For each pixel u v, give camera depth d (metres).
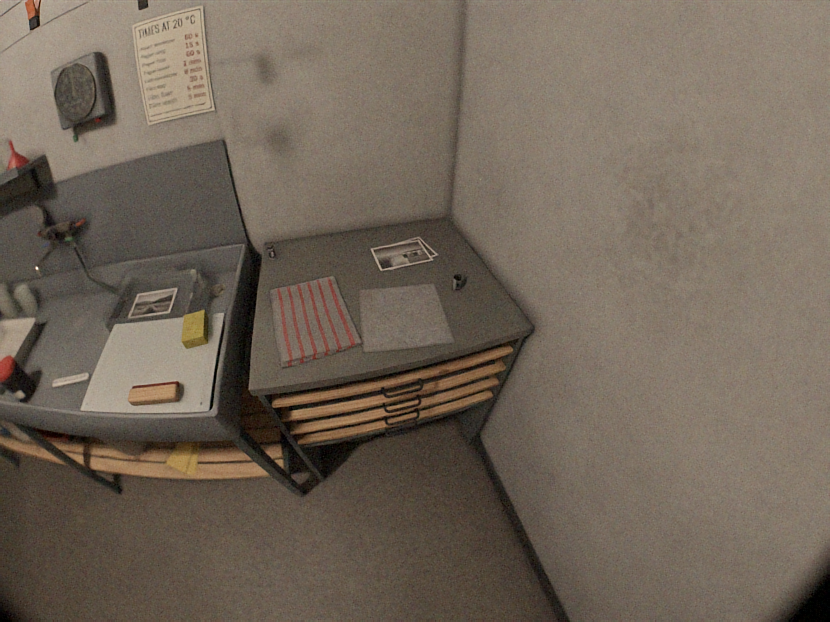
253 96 0.818
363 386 0.735
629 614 0.254
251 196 0.984
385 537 0.893
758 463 0.169
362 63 0.858
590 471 0.547
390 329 0.753
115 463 0.767
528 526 0.800
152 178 0.826
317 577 0.721
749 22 0.160
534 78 0.625
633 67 0.374
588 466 0.556
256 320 0.766
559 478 0.662
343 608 0.616
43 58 0.464
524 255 0.796
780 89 0.155
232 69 0.755
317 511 0.973
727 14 0.185
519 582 0.677
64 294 0.872
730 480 0.206
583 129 0.524
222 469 0.892
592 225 0.548
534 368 0.792
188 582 0.564
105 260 0.897
